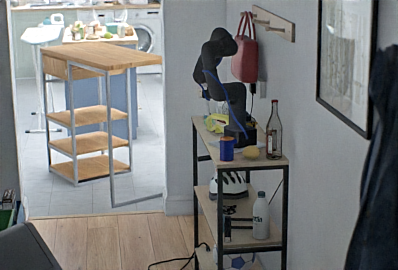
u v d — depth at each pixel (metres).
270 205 3.781
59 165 5.966
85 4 9.879
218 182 3.247
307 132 3.035
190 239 4.689
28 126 7.418
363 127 2.356
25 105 8.309
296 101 3.183
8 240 2.584
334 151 2.691
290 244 3.403
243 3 4.224
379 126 1.872
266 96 3.755
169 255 4.461
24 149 6.640
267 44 3.676
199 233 4.780
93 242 4.654
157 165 6.158
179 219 5.013
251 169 3.254
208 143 3.520
